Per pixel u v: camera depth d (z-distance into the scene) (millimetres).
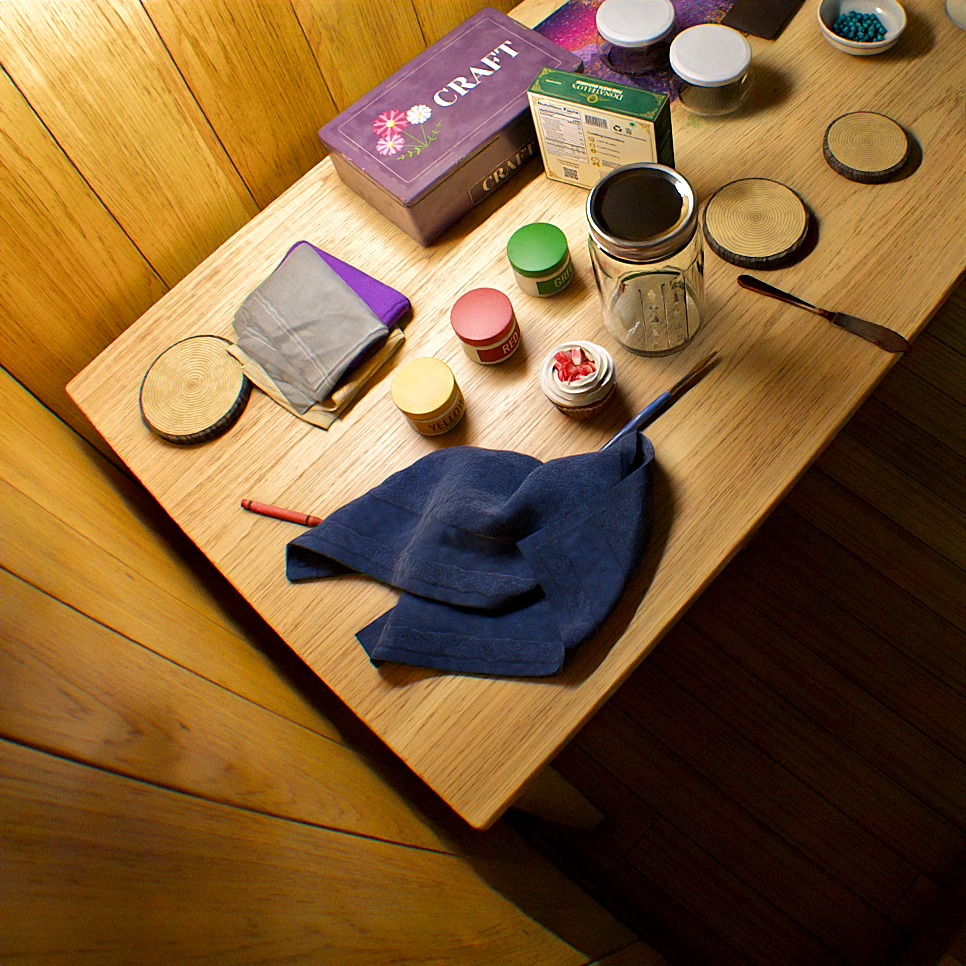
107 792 298
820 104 1086
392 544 852
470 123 1000
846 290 960
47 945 187
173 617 669
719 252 982
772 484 865
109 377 973
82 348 1005
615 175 830
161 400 936
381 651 789
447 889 609
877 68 1109
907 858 1329
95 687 384
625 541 821
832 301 955
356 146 997
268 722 634
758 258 968
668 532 850
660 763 1434
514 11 1202
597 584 812
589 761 1443
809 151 1052
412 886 541
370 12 1073
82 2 795
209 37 926
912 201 1009
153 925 240
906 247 981
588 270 994
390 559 845
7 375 918
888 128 1041
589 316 967
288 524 877
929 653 1485
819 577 1564
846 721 1443
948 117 1065
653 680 1500
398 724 779
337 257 1028
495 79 1030
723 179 1041
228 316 1000
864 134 1039
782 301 959
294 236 1047
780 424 893
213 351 960
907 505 1613
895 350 919
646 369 932
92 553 609
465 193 1015
